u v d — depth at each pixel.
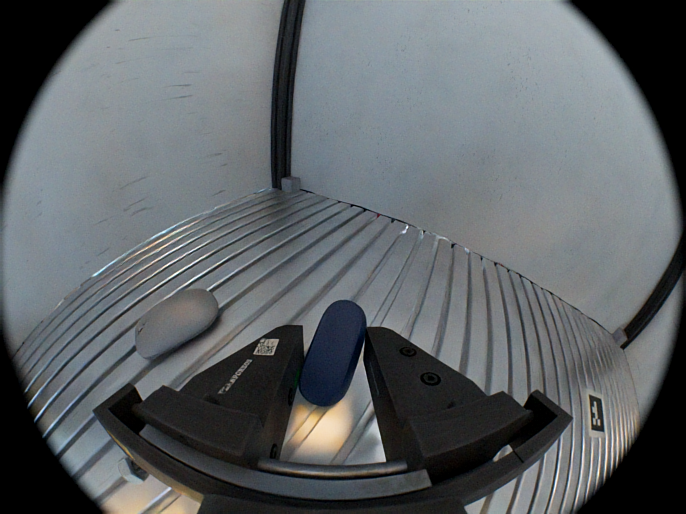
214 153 0.307
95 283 0.141
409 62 0.207
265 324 0.167
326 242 0.292
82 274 0.125
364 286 0.241
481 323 0.186
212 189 0.344
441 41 0.153
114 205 0.164
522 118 0.157
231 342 0.145
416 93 0.239
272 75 0.306
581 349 0.124
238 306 0.178
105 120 0.083
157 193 0.237
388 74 0.242
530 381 0.116
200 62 0.161
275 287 0.207
